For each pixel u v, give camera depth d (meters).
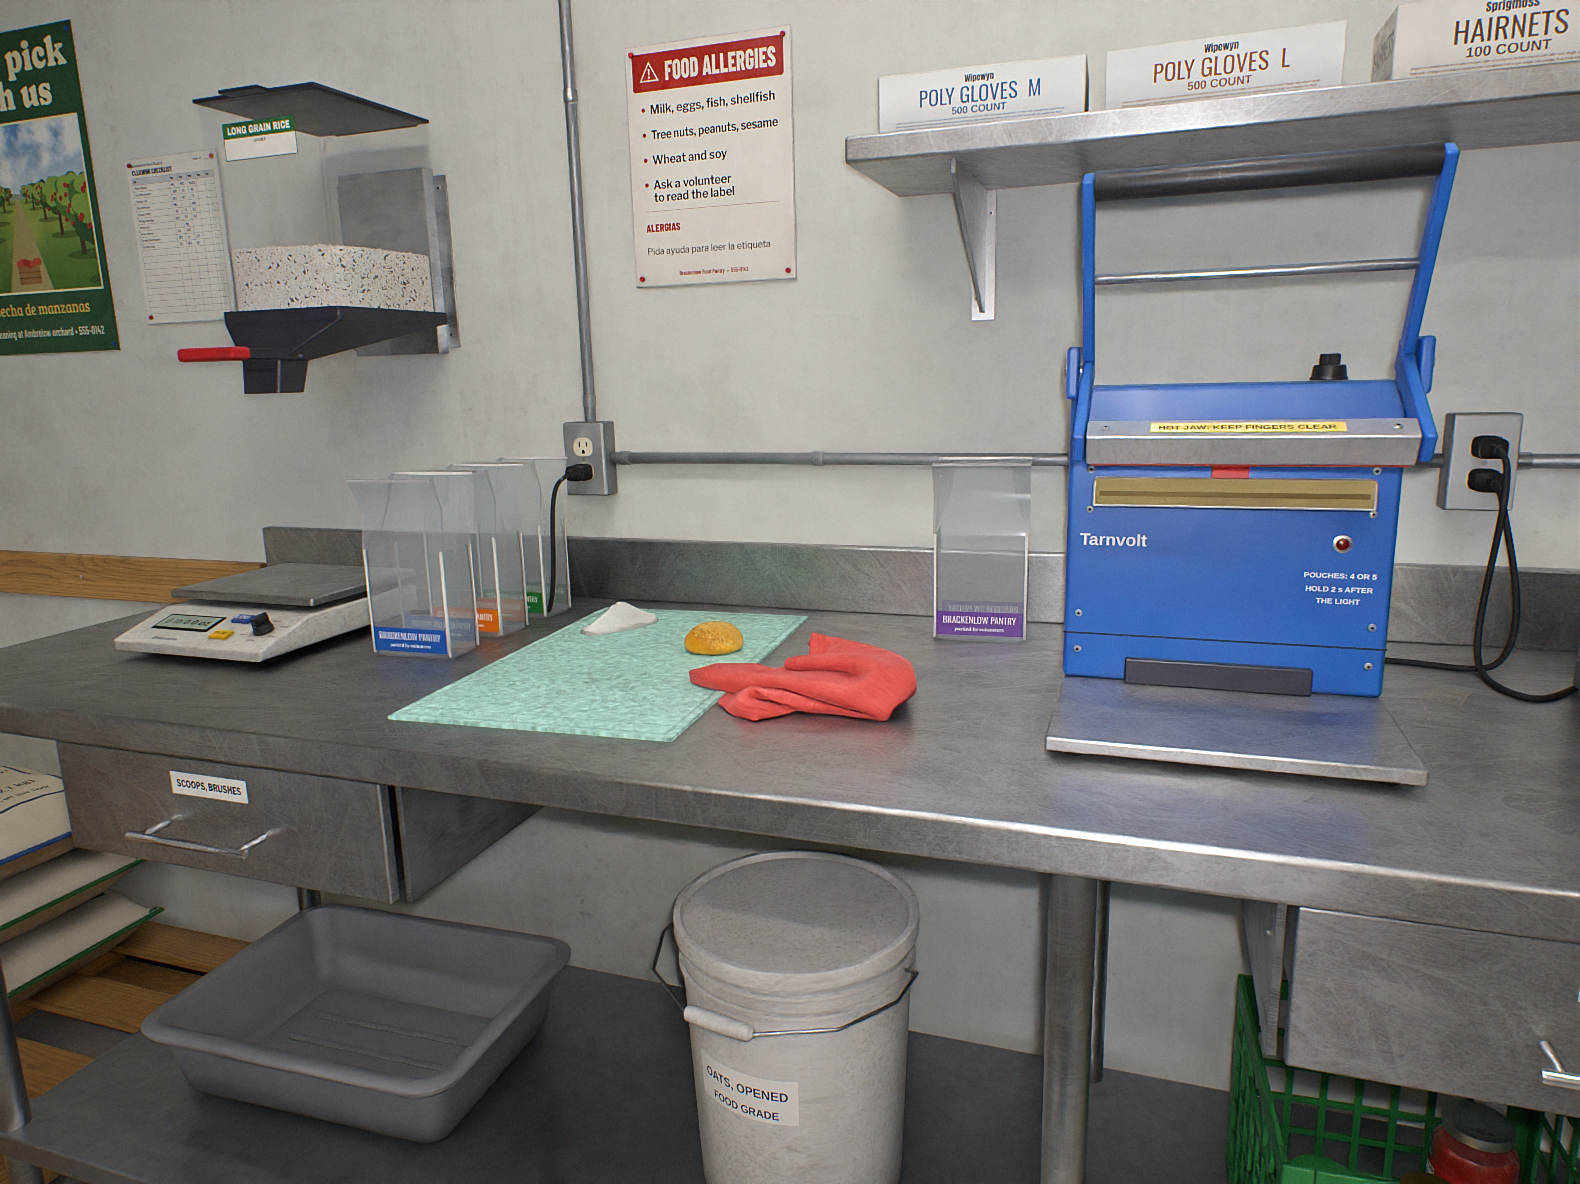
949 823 0.845
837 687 1.080
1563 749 0.950
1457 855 0.756
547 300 1.649
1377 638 1.025
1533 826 0.798
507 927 1.939
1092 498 1.053
